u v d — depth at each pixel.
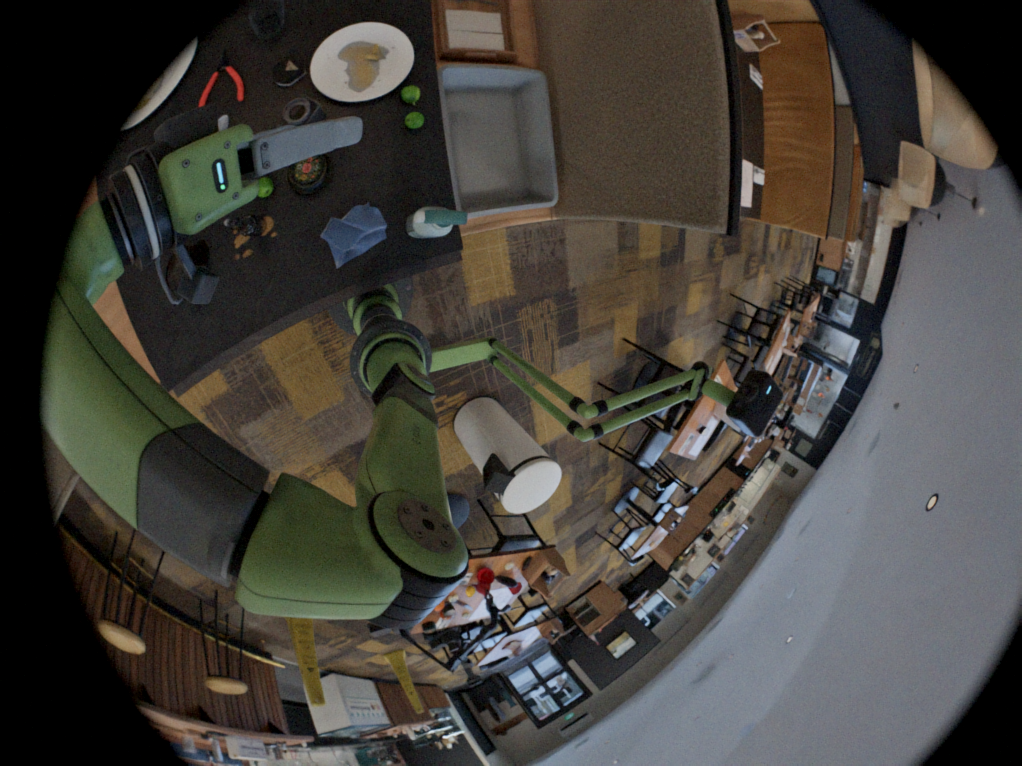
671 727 2.246
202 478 0.054
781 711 0.754
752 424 0.384
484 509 2.188
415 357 0.462
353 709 1.916
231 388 0.868
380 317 0.597
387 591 0.108
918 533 0.736
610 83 0.514
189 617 0.792
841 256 4.961
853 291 5.372
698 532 6.276
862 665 0.519
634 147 0.607
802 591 2.728
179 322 0.290
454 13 0.357
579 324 2.017
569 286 1.807
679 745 1.653
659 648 6.762
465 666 1.310
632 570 7.812
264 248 0.377
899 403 1.981
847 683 0.514
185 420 0.057
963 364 0.730
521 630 2.604
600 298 2.009
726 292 3.117
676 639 6.905
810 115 0.904
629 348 2.479
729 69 0.312
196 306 0.312
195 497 0.050
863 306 5.270
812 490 7.157
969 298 0.653
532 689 6.207
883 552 1.021
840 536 2.731
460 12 0.362
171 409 0.052
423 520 0.151
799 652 1.590
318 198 0.402
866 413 4.880
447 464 1.923
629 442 3.319
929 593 0.407
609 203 0.791
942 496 0.646
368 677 2.792
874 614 0.716
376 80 0.305
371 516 0.130
